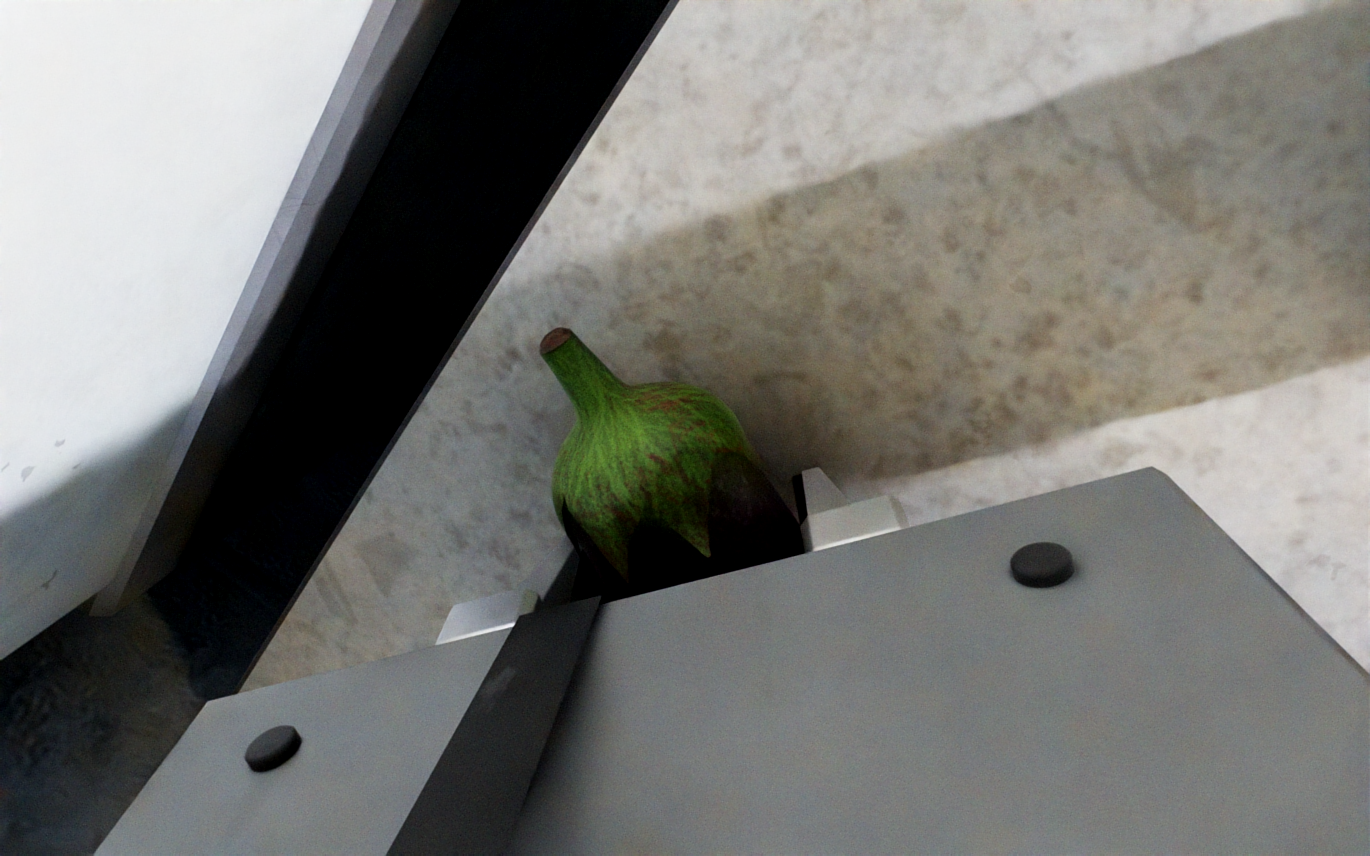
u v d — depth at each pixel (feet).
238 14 0.421
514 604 0.433
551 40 0.794
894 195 0.488
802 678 0.303
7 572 0.612
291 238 0.630
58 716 0.803
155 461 0.695
